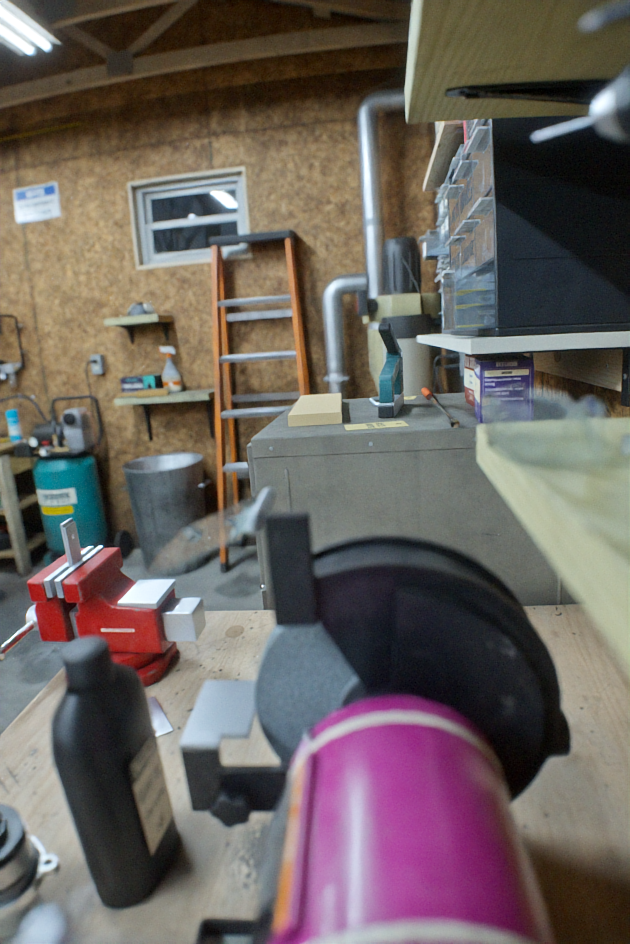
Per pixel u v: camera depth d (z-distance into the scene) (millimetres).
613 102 244
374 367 2553
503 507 797
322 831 241
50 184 3066
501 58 435
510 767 380
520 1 345
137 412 3353
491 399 776
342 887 206
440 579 361
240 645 772
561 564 273
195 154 2958
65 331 3274
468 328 969
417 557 385
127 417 3367
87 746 355
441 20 373
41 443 3155
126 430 3388
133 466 3236
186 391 3243
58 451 2978
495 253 659
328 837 235
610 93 246
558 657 687
